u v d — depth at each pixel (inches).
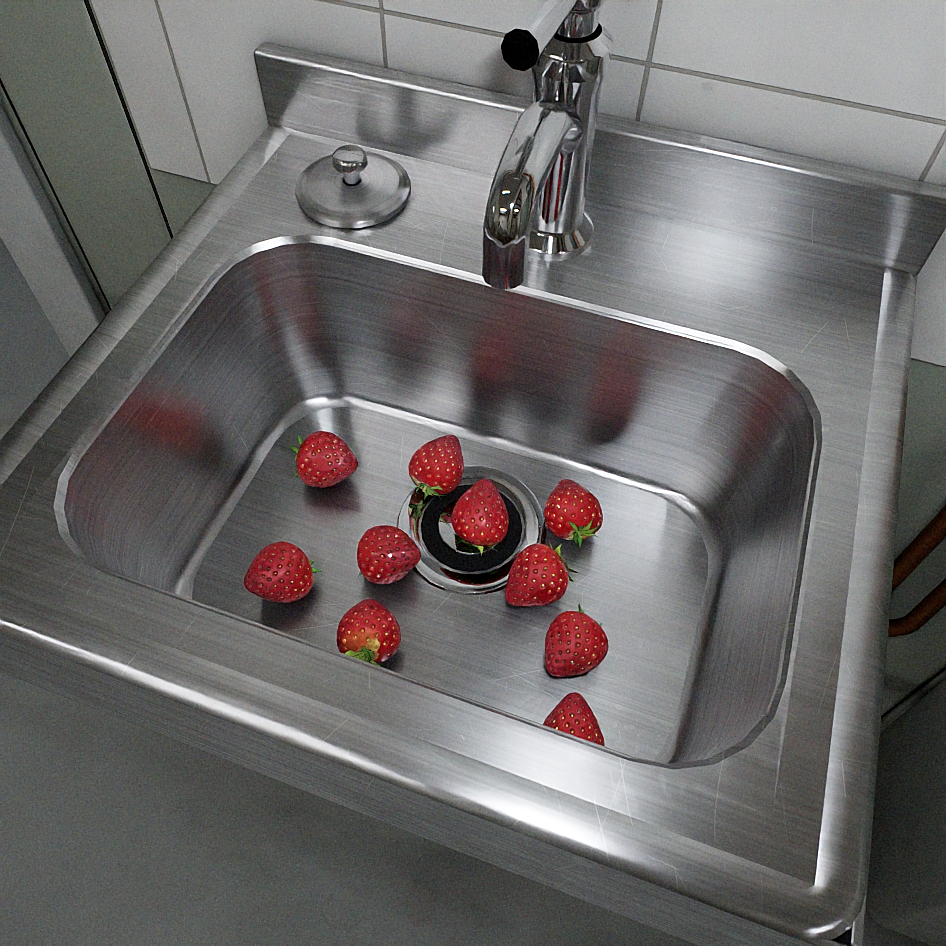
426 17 17.64
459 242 18.27
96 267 29.63
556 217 17.36
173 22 19.93
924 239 17.10
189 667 12.66
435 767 11.85
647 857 11.21
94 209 27.09
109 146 24.54
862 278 17.75
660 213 18.77
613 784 11.80
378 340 20.07
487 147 18.97
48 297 31.10
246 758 14.80
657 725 17.13
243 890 41.90
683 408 18.34
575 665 16.79
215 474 19.35
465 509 18.52
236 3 18.94
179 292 17.30
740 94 16.64
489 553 19.35
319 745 12.04
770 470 17.28
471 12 17.21
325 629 18.26
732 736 13.48
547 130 14.11
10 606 13.19
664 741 16.95
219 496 19.73
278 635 13.04
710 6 15.55
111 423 15.61
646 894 11.87
